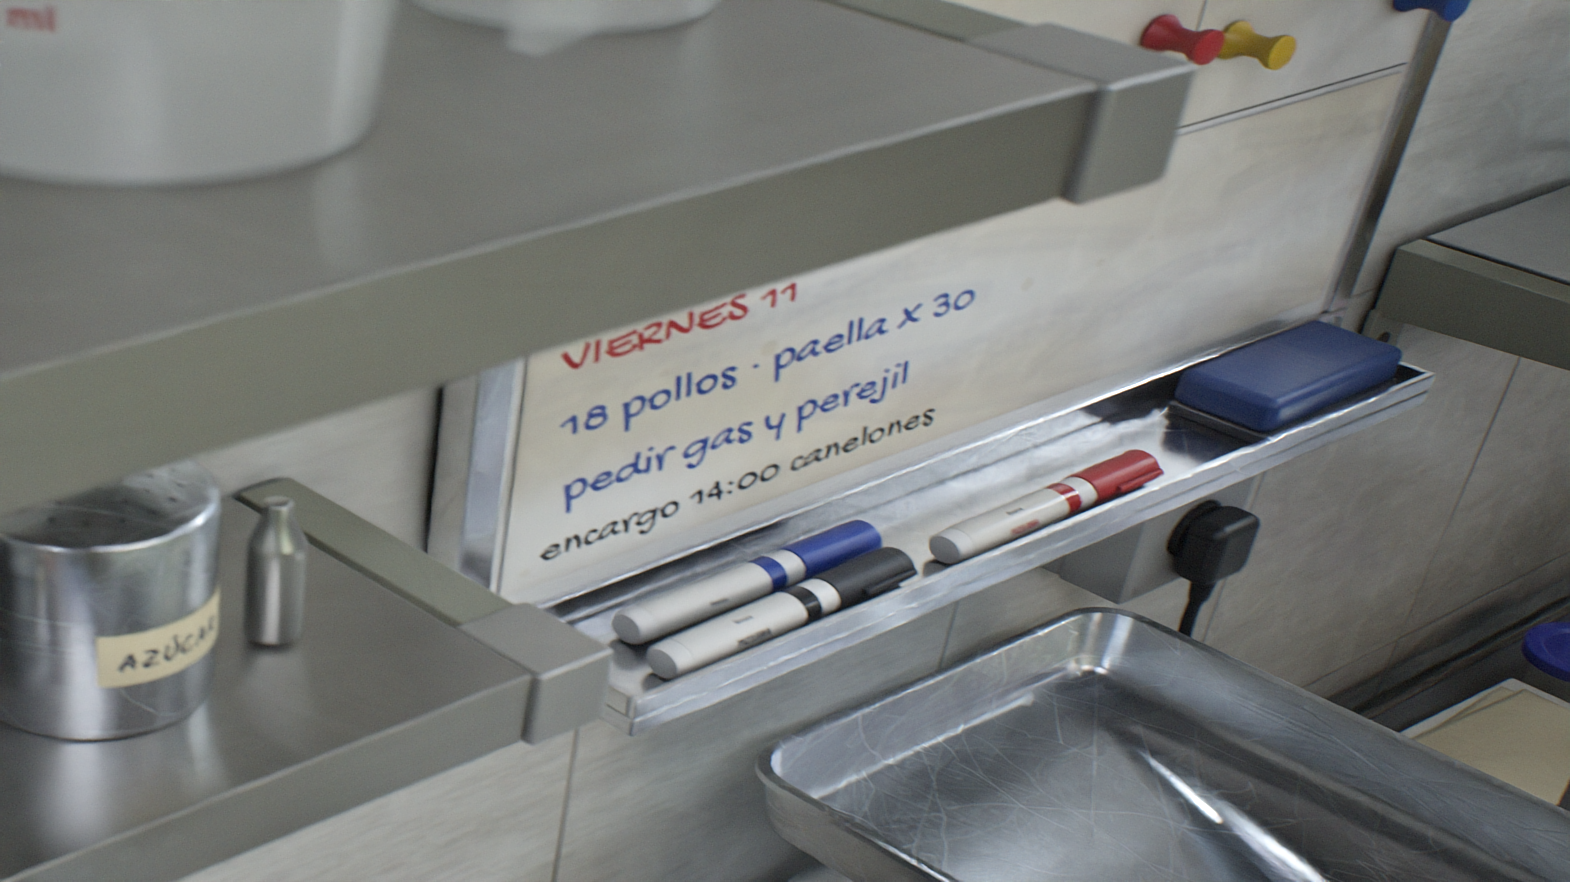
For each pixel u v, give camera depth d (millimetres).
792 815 1033
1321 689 1592
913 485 1084
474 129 473
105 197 435
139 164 451
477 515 903
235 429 408
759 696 1149
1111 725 1136
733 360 953
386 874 1039
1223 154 1096
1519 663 1675
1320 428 1147
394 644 757
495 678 741
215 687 732
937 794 1083
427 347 426
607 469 942
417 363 427
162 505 678
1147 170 534
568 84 499
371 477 889
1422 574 1588
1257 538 1398
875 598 985
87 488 395
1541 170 1358
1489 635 1734
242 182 444
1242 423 1142
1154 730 1133
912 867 979
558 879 1129
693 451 970
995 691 1140
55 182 440
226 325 393
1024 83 508
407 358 425
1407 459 1467
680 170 456
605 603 987
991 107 493
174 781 688
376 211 433
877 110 490
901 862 983
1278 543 1420
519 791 1067
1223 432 1151
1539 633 1622
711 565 1019
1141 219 1083
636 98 492
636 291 453
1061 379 1119
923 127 482
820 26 540
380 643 757
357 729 714
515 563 939
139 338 384
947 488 1093
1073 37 537
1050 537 1041
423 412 886
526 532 932
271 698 728
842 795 1080
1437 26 1146
